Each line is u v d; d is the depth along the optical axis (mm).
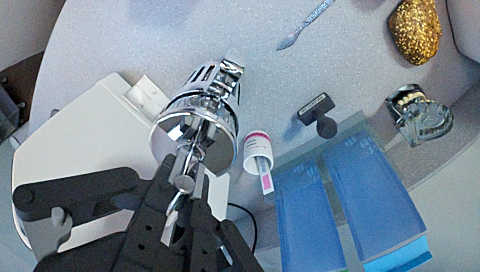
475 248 97
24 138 1335
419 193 235
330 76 253
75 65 258
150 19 221
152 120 268
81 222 65
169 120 136
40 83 277
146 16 218
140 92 275
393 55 221
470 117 196
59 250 96
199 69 223
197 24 225
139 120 252
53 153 133
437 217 183
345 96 269
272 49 239
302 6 203
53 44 233
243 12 214
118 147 202
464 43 150
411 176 253
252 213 463
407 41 181
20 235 74
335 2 194
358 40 218
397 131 297
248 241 408
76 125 167
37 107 313
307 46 232
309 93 271
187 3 209
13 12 435
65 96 295
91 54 248
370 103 271
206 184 127
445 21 164
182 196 94
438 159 224
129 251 51
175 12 216
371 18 197
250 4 208
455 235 139
